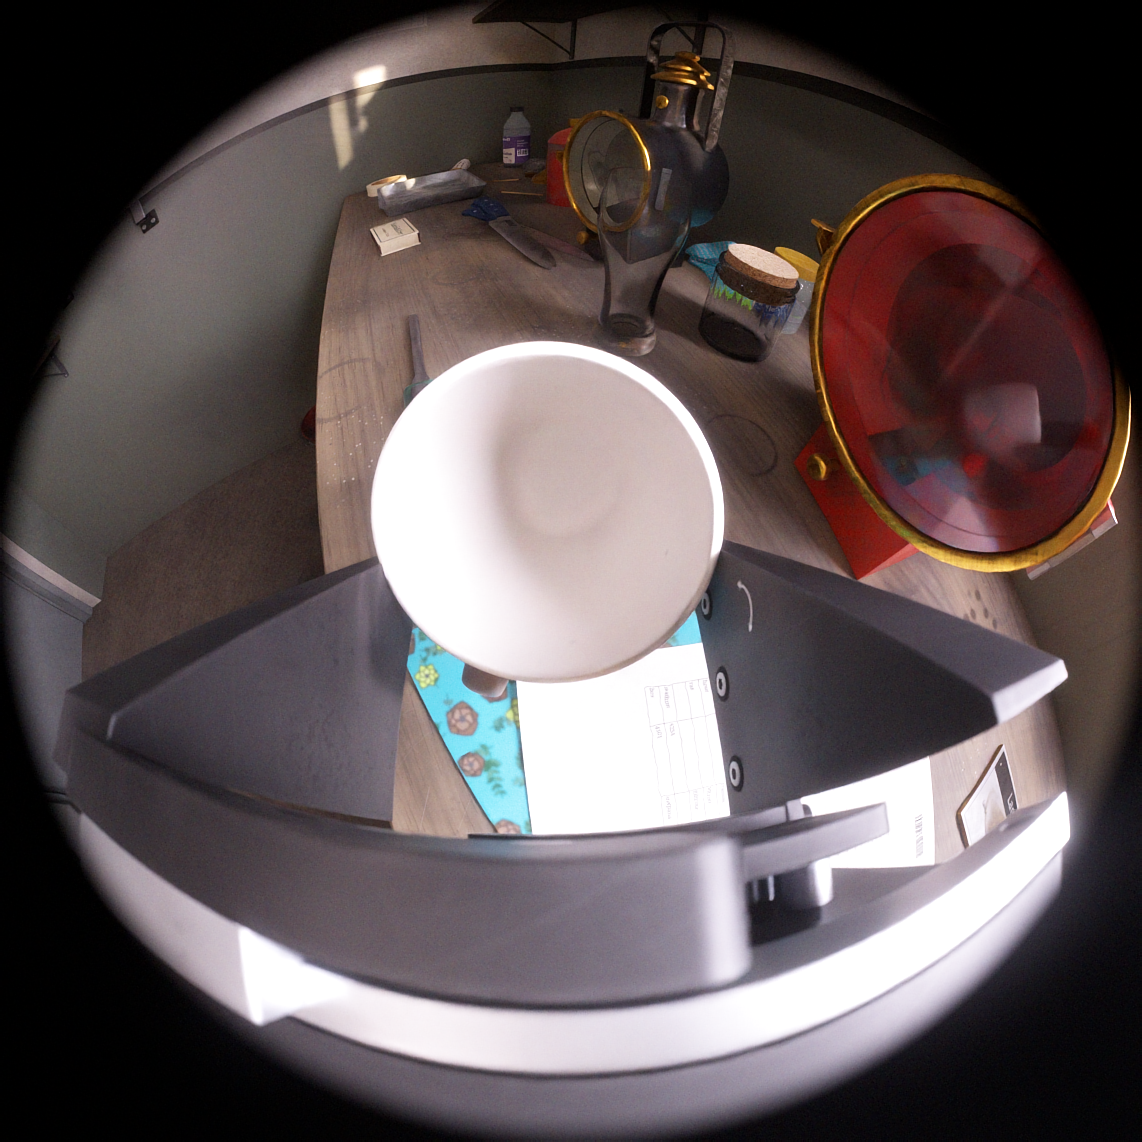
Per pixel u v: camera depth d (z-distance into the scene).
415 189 0.610
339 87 0.339
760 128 0.288
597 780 0.195
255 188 0.487
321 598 0.064
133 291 0.454
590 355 0.073
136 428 0.819
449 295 0.370
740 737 0.076
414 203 0.508
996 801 0.174
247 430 1.189
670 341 0.347
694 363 0.335
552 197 0.513
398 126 0.542
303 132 0.417
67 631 0.795
